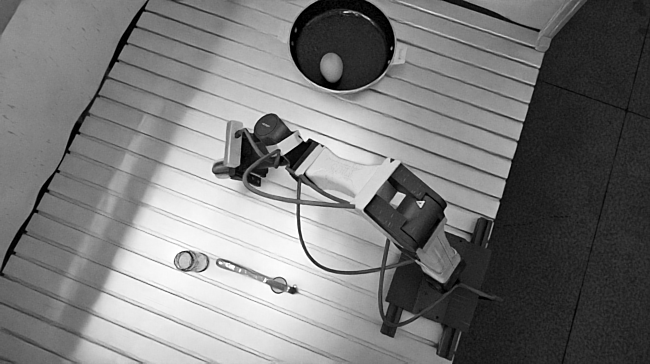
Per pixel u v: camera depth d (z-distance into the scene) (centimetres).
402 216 66.0
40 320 102.8
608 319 180.5
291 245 106.7
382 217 65.3
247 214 108.4
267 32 120.1
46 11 92.7
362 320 102.7
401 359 101.9
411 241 66.2
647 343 178.4
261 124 84.8
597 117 200.6
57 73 100.9
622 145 197.6
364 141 112.7
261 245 106.7
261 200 109.2
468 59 118.0
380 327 102.4
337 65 111.2
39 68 95.6
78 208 108.7
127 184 110.1
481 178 110.5
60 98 105.4
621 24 211.5
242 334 102.0
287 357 100.9
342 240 107.0
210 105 115.0
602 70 206.0
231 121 86.5
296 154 86.7
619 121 200.2
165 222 107.9
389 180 68.6
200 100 115.3
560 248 187.1
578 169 195.0
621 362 176.7
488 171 110.9
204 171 110.9
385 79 116.7
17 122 95.3
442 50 118.6
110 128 113.5
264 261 105.8
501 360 176.8
